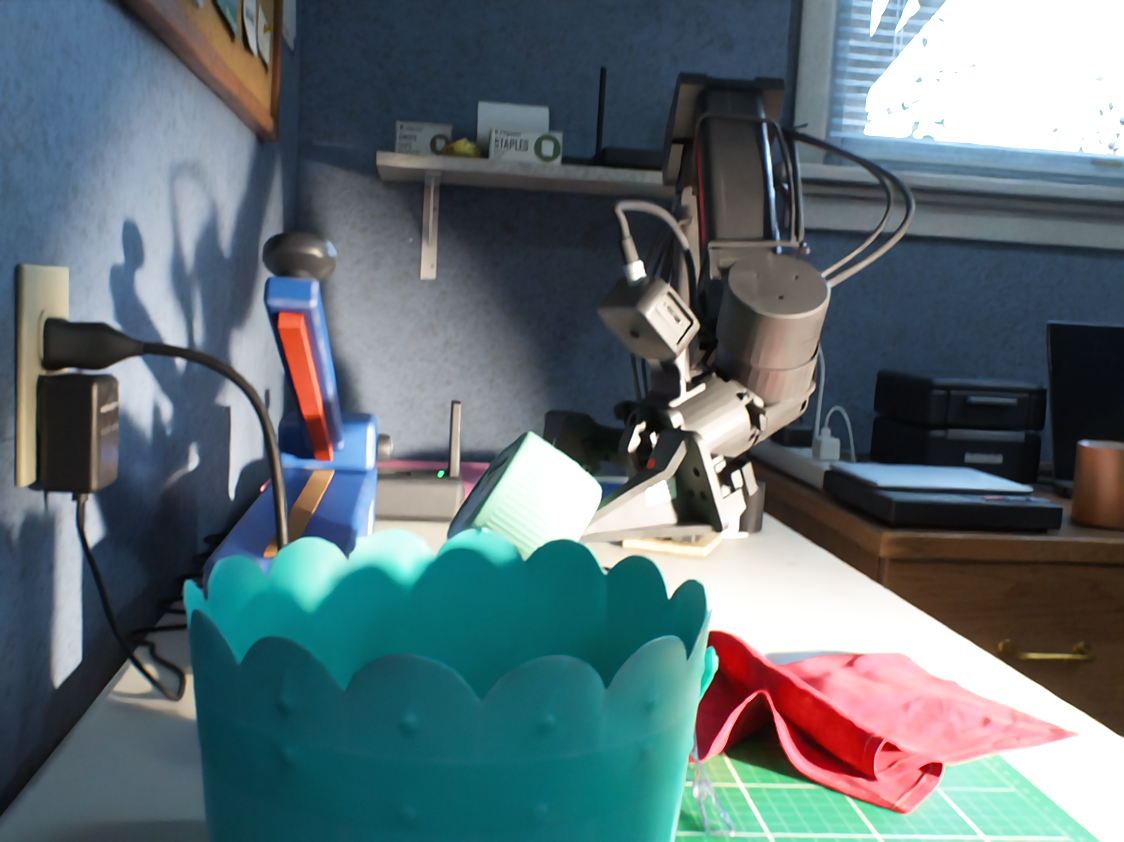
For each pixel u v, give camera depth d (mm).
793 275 656
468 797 323
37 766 611
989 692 700
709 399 660
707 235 784
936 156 1868
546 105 1732
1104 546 1195
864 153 1807
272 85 1314
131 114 744
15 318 548
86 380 569
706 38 1752
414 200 1722
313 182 1700
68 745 543
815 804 517
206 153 1001
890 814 511
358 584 484
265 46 1249
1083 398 1531
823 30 1762
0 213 523
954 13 1802
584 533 589
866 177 1763
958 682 716
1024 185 1798
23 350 550
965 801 530
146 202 795
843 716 563
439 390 1760
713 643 658
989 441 1539
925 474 1324
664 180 954
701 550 1030
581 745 332
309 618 469
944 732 613
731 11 1752
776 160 1788
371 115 1700
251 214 1275
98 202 678
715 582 945
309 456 944
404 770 321
